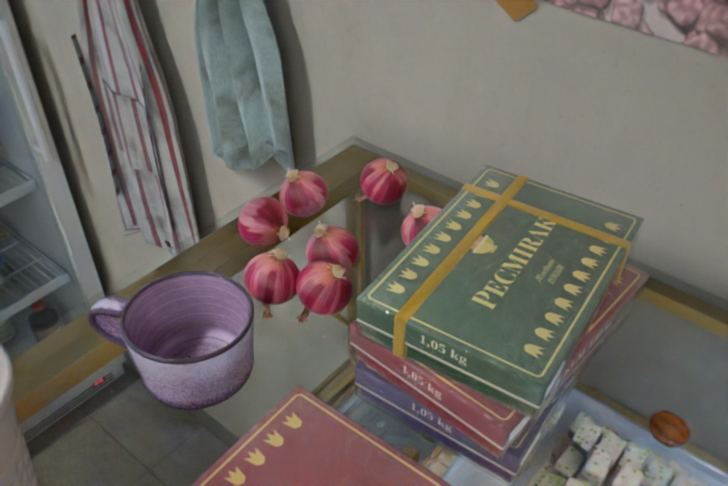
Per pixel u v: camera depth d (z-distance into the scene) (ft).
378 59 3.036
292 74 3.456
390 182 2.838
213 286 2.242
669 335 2.769
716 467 2.847
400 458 1.685
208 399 2.090
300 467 1.666
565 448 2.792
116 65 4.154
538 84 2.584
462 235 2.098
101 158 5.422
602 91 2.433
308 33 3.237
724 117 2.208
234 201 4.438
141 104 4.203
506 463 1.900
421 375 1.892
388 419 4.001
